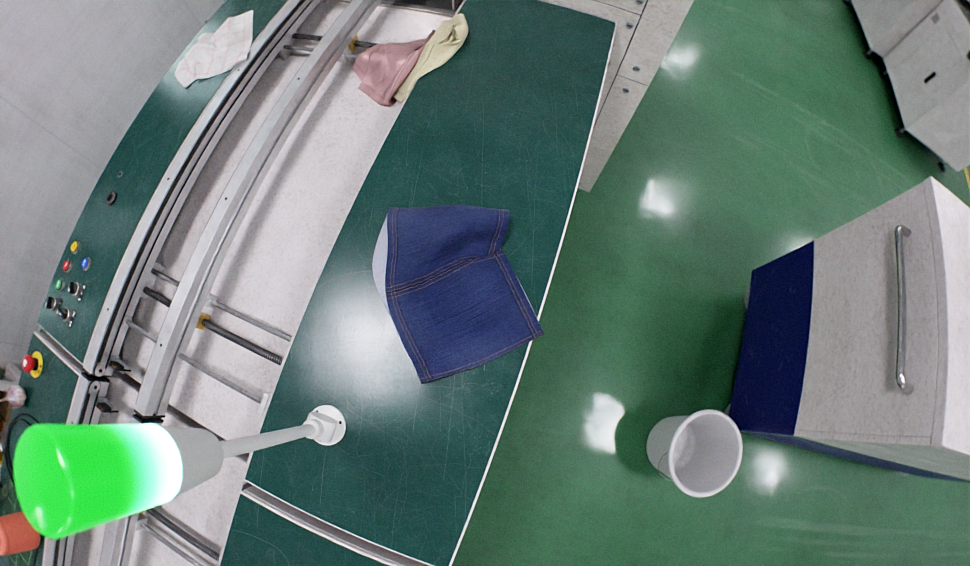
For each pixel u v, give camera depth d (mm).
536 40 747
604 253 1570
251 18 797
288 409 559
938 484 1179
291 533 506
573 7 787
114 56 1494
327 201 777
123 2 1383
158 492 179
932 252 549
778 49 1950
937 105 1383
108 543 479
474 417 556
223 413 663
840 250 890
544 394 1427
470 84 713
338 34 772
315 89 783
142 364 687
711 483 1108
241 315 674
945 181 1712
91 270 625
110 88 1559
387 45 830
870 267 753
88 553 559
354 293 606
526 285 607
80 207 1630
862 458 961
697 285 1529
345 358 580
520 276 611
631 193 1642
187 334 635
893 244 680
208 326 666
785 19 2056
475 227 588
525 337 583
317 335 589
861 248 801
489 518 1306
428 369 566
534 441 1381
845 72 1937
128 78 1648
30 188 1280
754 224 1603
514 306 595
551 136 679
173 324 595
